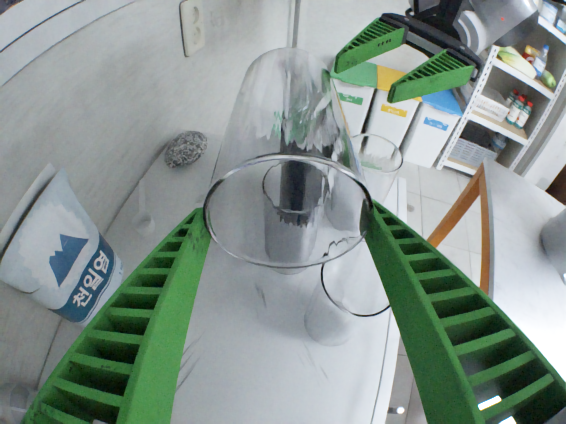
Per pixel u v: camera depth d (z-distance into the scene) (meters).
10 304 0.209
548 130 1.059
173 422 0.258
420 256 0.088
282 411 0.280
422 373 0.065
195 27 0.457
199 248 0.113
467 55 0.212
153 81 0.419
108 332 0.063
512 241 0.427
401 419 0.847
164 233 0.410
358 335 0.340
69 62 0.229
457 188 1.578
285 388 0.297
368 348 0.330
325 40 1.517
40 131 0.226
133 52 0.339
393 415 0.859
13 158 0.195
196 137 0.486
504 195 0.497
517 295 0.362
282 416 0.277
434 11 0.242
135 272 0.086
